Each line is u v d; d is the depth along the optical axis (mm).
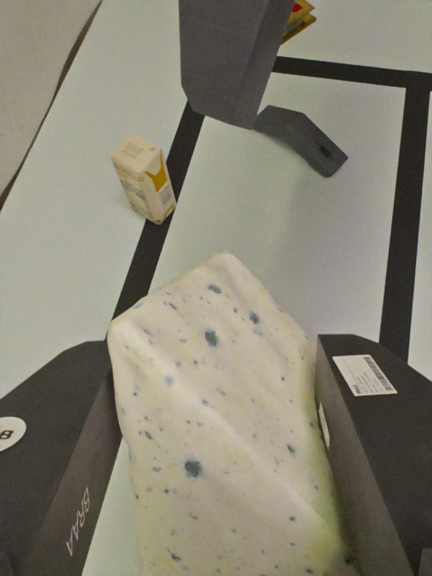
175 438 112
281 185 522
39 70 557
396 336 448
